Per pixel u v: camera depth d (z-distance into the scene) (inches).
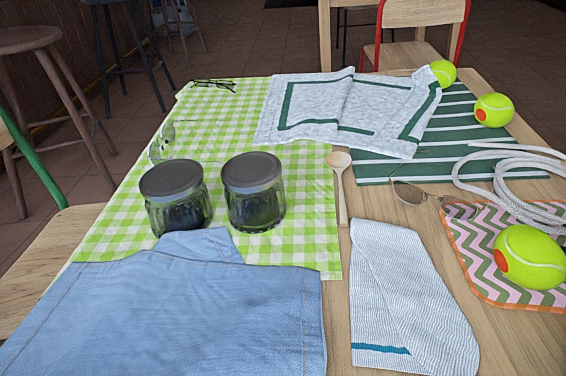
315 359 14.79
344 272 19.17
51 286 19.40
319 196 24.07
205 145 30.07
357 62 122.45
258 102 36.07
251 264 19.78
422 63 72.00
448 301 17.38
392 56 76.12
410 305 17.14
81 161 82.52
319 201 23.67
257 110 34.67
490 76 107.09
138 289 18.19
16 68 84.11
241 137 30.77
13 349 17.40
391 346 15.89
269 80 40.35
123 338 16.32
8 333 31.34
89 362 15.61
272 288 17.98
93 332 16.60
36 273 35.33
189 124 33.17
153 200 19.98
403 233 20.50
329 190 24.51
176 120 30.97
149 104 104.73
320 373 14.53
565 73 105.75
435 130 29.89
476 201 22.80
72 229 39.56
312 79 39.59
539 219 21.08
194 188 20.55
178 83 116.22
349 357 15.72
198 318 17.09
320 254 20.17
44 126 83.07
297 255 20.21
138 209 24.12
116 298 17.77
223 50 140.63
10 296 33.79
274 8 192.35
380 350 15.78
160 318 17.05
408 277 18.45
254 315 16.29
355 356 15.63
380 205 23.11
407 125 29.84
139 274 18.76
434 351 15.61
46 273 35.19
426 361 15.28
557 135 80.32
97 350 15.94
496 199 20.77
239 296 18.03
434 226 21.45
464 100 33.75
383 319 16.86
